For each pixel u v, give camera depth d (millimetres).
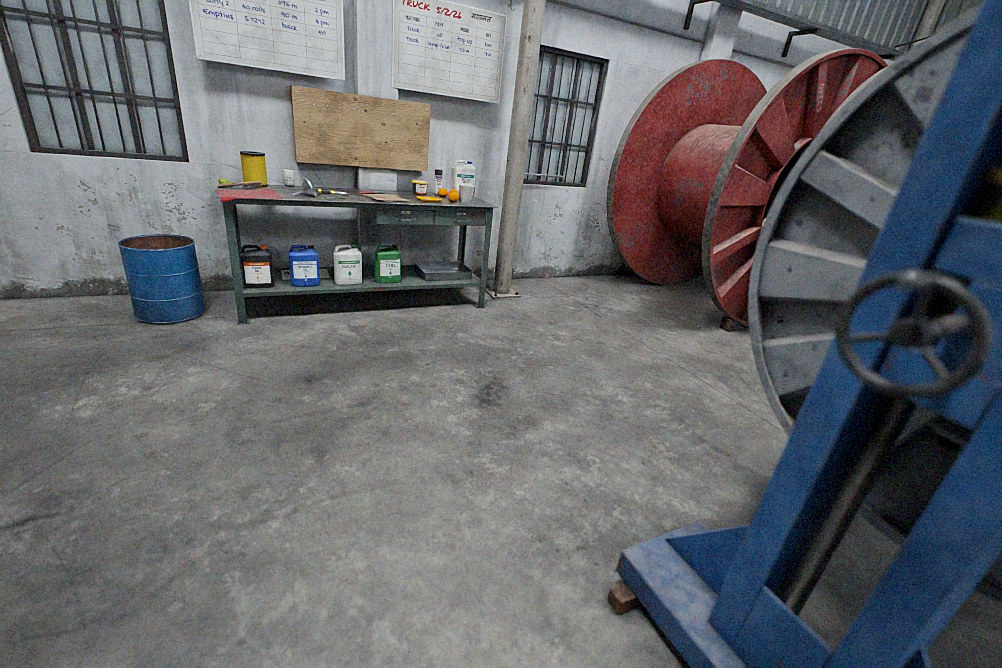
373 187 3731
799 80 3362
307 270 3302
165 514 1696
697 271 5410
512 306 4080
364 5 3209
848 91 3534
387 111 3524
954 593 887
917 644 959
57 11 2728
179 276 2992
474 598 1533
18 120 2794
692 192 4265
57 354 2576
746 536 1230
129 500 1735
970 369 653
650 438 2482
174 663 1262
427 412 2469
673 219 4638
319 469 1994
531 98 3660
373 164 3636
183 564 1527
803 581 1195
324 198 3135
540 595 1570
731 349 3745
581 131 4528
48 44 2777
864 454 1042
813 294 1427
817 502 1122
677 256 5161
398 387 2662
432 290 4224
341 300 3761
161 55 3014
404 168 3752
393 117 3560
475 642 1403
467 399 2629
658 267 5102
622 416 2649
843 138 1363
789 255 1482
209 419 2214
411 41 3419
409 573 1590
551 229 4782
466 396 2656
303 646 1338
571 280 5014
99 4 2801
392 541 1701
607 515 1938
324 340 3090
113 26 2845
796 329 1536
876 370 953
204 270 3555
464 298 4127
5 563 1462
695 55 4676
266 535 1663
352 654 1333
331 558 1608
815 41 5294
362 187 3695
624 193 4482
